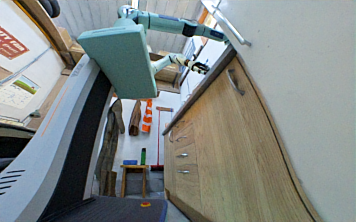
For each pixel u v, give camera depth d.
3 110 1.122
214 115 0.540
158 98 2.469
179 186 0.831
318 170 0.122
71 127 0.366
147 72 0.613
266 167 0.270
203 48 1.874
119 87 0.713
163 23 0.587
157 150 1.911
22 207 0.224
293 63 0.164
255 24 0.243
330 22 0.130
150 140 1.954
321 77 0.130
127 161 1.433
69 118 0.359
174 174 0.978
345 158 0.108
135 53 0.499
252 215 0.271
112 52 0.480
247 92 0.370
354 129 0.106
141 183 1.547
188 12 2.273
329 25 0.130
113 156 1.567
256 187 0.283
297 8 0.162
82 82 0.437
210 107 0.582
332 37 0.127
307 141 0.137
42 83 1.499
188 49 2.628
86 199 0.383
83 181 0.389
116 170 1.530
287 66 0.174
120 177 1.504
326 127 0.121
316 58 0.137
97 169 1.346
